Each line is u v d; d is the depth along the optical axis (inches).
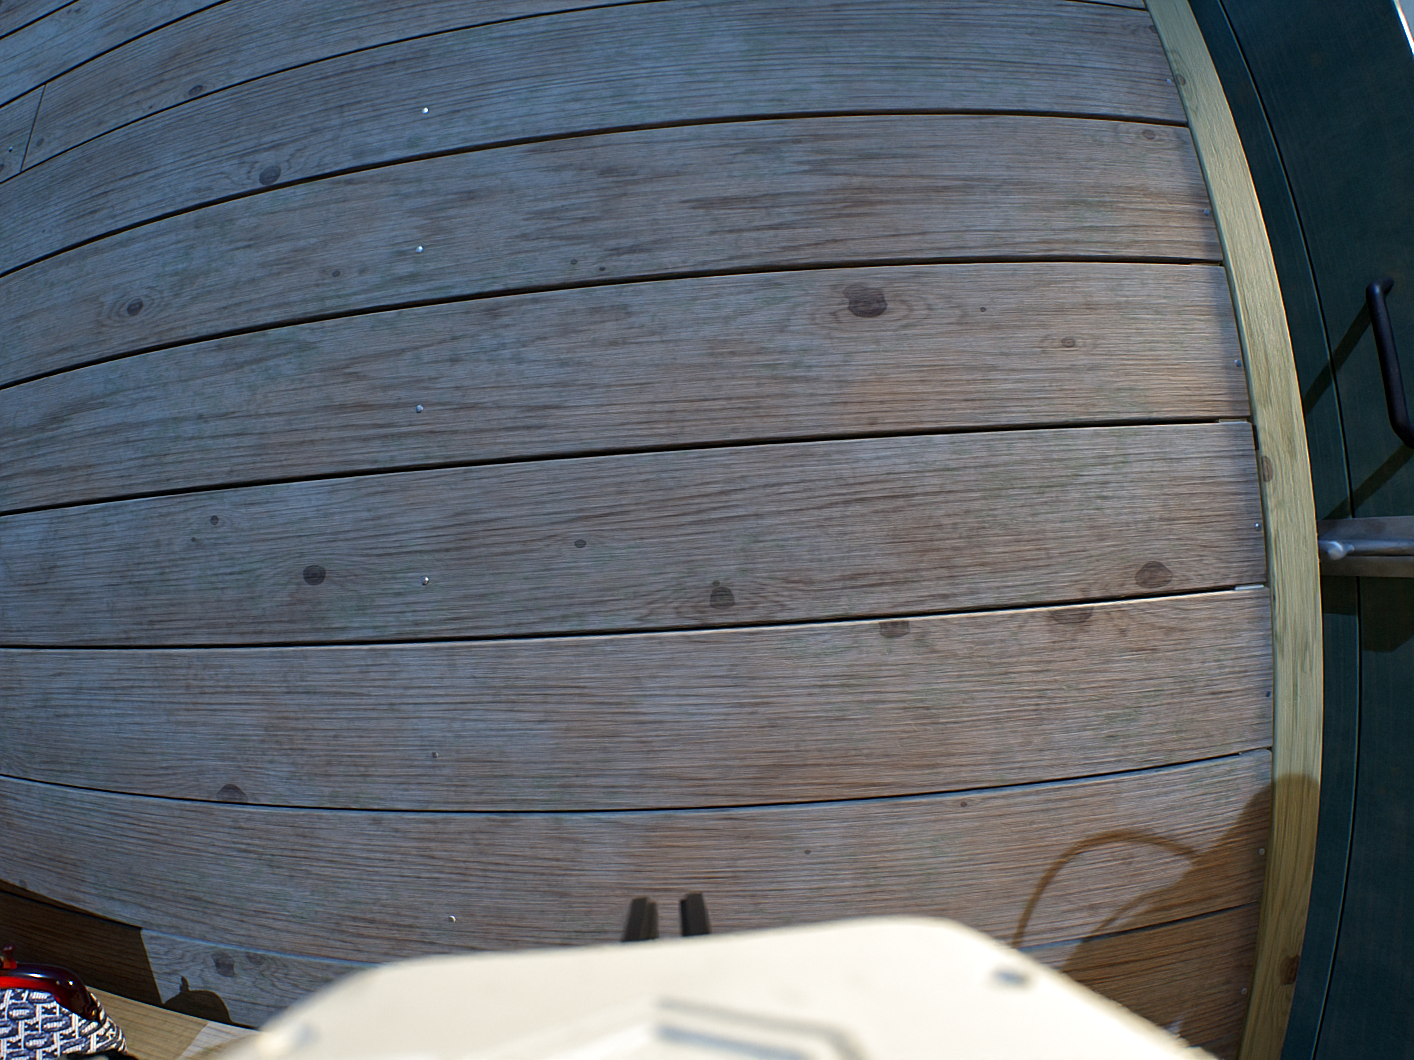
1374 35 10.86
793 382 11.02
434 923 10.89
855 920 10.51
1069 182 10.91
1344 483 14.55
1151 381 10.68
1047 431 10.76
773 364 11.06
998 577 10.70
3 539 11.86
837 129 11.19
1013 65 11.06
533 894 10.83
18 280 12.17
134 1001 10.57
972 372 10.87
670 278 11.41
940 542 10.78
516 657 11.02
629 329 11.22
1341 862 14.09
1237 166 10.65
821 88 11.23
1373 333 13.15
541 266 11.35
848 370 10.98
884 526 10.84
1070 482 10.70
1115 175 10.87
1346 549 13.72
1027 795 10.45
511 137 11.51
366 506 11.35
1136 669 10.43
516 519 11.19
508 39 11.64
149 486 11.63
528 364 11.29
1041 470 10.74
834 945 2.25
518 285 11.36
